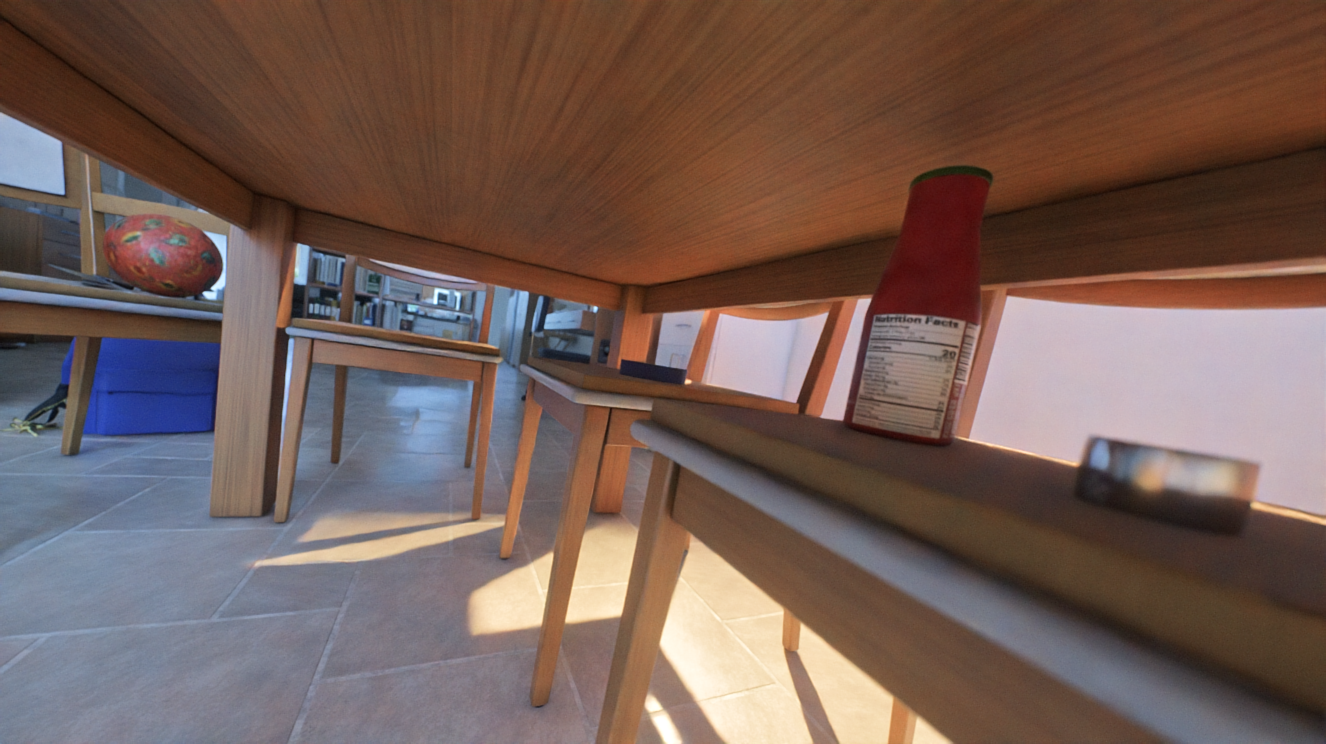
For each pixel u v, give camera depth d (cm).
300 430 94.7
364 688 56.2
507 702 57.6
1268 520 20.8
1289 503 80.3
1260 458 83.7
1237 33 21.6
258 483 94.1
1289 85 24.1
